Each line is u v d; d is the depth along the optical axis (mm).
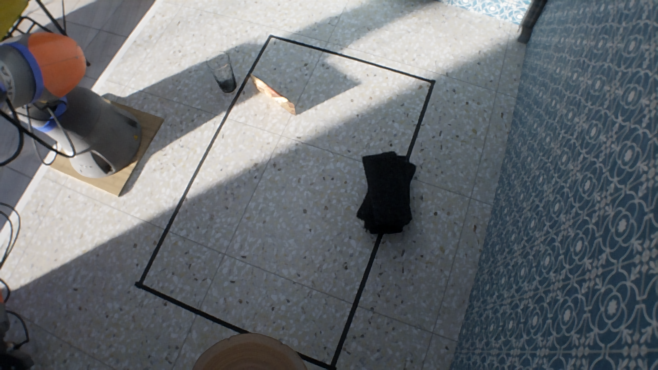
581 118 656
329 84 1264
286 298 1019
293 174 1150
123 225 1104
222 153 1182
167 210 1118
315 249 1066
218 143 1195
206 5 1416
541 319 561
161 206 1123
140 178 1158
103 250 1077
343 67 1289
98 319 1006
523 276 693
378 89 1253
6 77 668
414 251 1057
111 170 1146
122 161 1146
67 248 1081
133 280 1044
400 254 1055
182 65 1313
